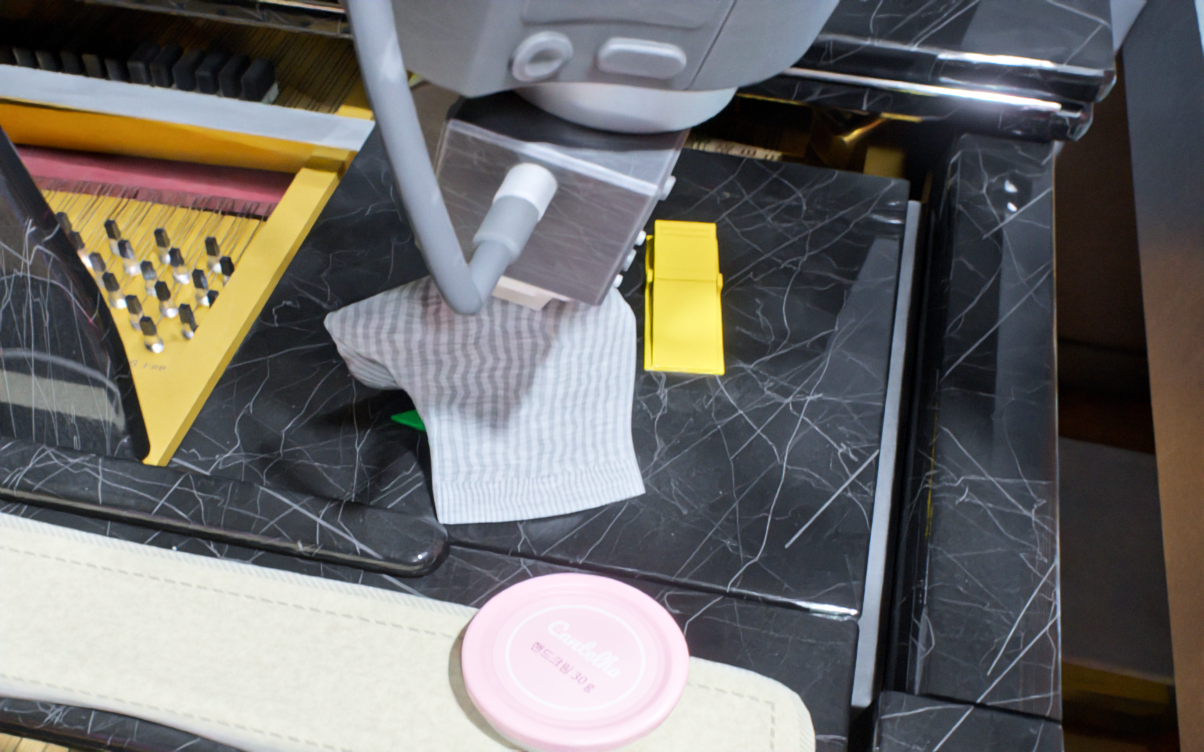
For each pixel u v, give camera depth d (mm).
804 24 230
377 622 384
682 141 264
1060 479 1409
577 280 288
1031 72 504
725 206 527
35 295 376
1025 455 419
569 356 384
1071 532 1360
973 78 511
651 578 401
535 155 253
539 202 253
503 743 359
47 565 395
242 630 381
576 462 418
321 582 393
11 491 403
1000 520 400
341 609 387
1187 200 987
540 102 257
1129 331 1651
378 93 203
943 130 588
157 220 645
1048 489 409
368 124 582
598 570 404
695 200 529
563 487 415
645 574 401
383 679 371
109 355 390
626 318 387
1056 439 426
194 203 651
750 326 478
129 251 602
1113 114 1364
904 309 510
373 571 398
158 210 651
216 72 669
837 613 394
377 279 490
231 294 542
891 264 505
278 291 484
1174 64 1105
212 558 400
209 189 645
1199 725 741
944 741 348
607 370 400
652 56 223
